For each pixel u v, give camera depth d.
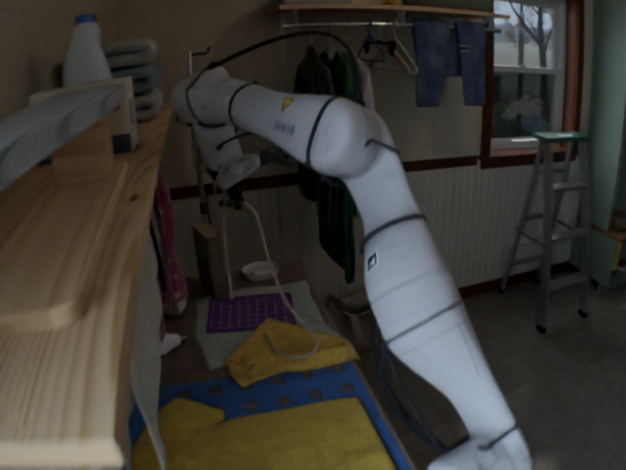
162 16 1.873
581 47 2.506
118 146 0.691
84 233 0.359
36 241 0.346
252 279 1.431
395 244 0.474
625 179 2.933
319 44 2.122
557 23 2.577
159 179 0.917
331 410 0.903
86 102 0.382
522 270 3.028
